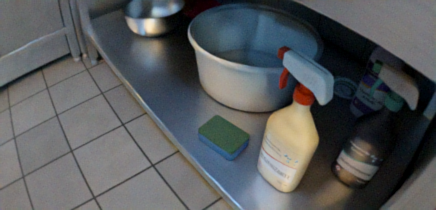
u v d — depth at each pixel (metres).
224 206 0.700
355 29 0.166
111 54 0.843
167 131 0.627
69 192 0.687
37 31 0.928
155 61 0.818
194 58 0.834
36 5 0.864
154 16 0.998
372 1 0.146
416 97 0.353
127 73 0.772
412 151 0.590
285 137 0.434
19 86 1.017
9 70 0.955
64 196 0.675
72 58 1.174
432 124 0.724
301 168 0.456
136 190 0.719
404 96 0.368
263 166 0.521
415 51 0.136
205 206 0.698
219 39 0.826
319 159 0.577
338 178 0.536
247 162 0.569
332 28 0.922
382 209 0.243
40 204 0.642
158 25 0.844
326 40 0.967
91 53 1.093
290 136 0.427
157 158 0.804
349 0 0.159
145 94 0.709
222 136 0.576
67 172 0.736
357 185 0.508
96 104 0.957
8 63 0.935
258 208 0.491
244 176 0.543
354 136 0.462
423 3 0.118
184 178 0.759
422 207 0.181
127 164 0.779
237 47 0.872
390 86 0.379
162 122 0.641
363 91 0.627
